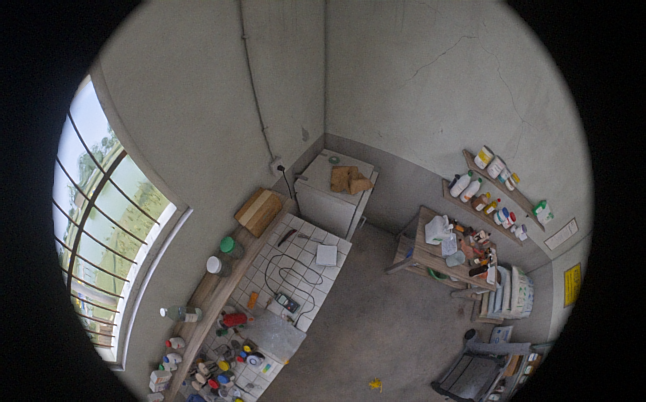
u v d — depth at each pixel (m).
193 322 0.431
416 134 0.905
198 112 0.339
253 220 0.662
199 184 0.464
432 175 1.067
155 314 0.277
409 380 0.796
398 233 1.933
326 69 0.829
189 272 0.498
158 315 0.293
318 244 1.070
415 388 0.682
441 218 1.036
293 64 0.585
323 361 1.097
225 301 0.533
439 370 0.766
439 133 0.795
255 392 0.402
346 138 1.251
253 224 0.650
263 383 0.466
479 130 0.583
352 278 1.680
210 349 0.550
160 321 0.295
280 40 0.422
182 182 0.389
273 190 0.899
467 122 0.610
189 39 0.145
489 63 0.240
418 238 1.167
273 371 0.540
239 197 0.706
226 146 0.517
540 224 0.358
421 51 0.462
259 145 0.691
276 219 0.789
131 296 0.190
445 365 0.787
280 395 0.753
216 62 0.283
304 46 0.556
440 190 1.117
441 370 0.755
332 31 0.572
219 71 0.315
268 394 0.738
